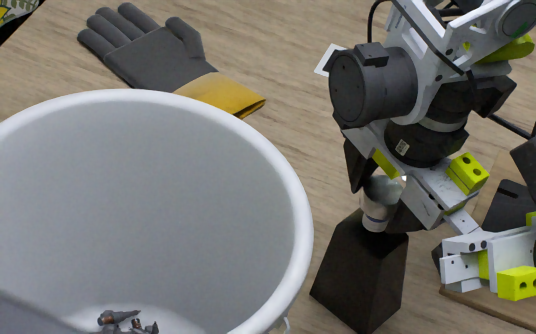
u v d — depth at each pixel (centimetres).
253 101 139.3
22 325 13.2
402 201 104.3
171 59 143.7
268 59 147.8
